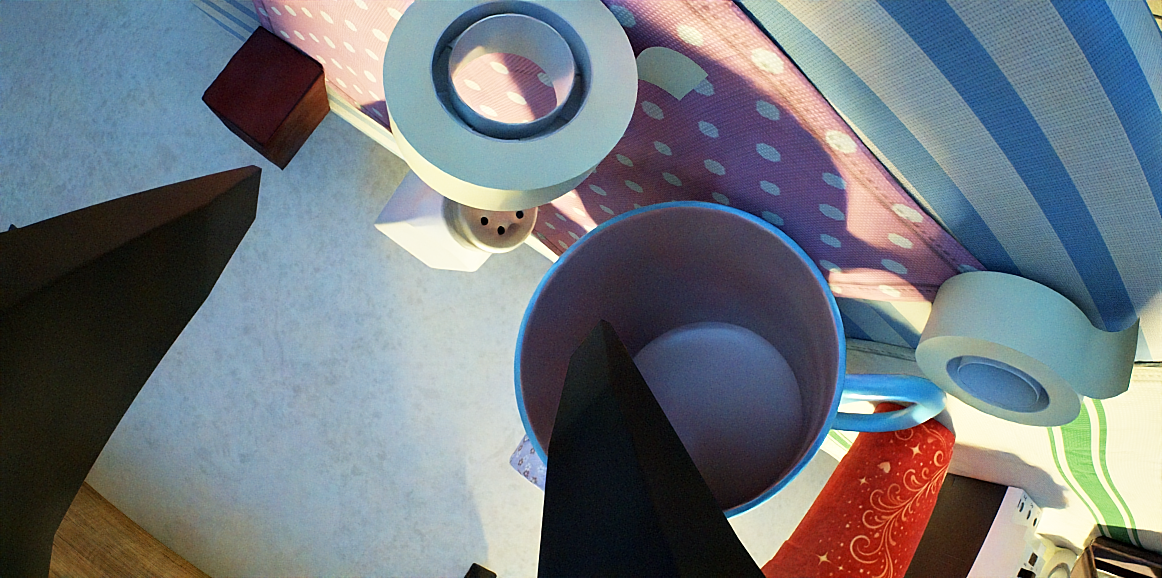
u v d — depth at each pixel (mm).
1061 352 105
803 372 234
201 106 404
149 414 382
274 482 410
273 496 409
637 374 78
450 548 446
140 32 385
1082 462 173
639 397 73
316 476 420
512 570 459
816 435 147
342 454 427
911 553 227
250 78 272
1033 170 91
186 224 59
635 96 127
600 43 127
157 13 390
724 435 262
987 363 125
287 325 420
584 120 124
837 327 154
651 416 70
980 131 93
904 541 224
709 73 133
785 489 534
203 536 388
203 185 64
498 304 466
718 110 145
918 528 228
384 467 436
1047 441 182
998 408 142
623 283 222
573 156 123
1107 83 62
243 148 414
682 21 119
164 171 394
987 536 248
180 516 384
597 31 127
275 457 412
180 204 58
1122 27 54
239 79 270
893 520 226
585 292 208
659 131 171
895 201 130
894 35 89
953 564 258
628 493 61
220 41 408
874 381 162
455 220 258
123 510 368
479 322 461
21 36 342
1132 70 57
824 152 132
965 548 257
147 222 52
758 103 132
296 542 411
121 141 382
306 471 418
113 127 379
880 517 228
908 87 98
